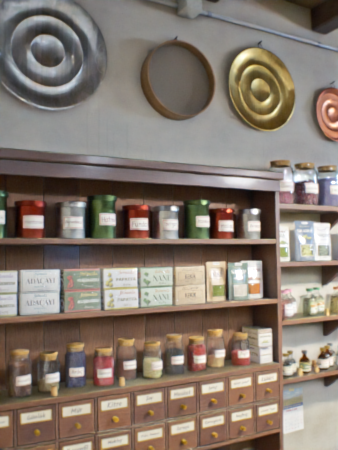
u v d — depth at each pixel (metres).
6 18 1.823
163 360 2.059
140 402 1.804
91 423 1.710
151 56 2.043
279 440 2.117
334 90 2.639
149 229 1.937
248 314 2.285
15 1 1.829
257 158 2.381
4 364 1.749
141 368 2.008
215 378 1.964
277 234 2.164
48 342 1.830
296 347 2.437
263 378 2.085
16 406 1.585
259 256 2.262
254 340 2.133
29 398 1.633
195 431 1.911
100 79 1.975
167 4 2.159
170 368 1.940
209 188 2.217
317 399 2.489
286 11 2.533
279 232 2.170
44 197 1.853
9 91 1.825
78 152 1.945
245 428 2.002
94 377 1.787
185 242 1.935
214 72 2.286
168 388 1.864
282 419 2.124
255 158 2.375
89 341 1.908
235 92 2.329
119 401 1.765
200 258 2.174
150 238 2.061
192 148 2.204
